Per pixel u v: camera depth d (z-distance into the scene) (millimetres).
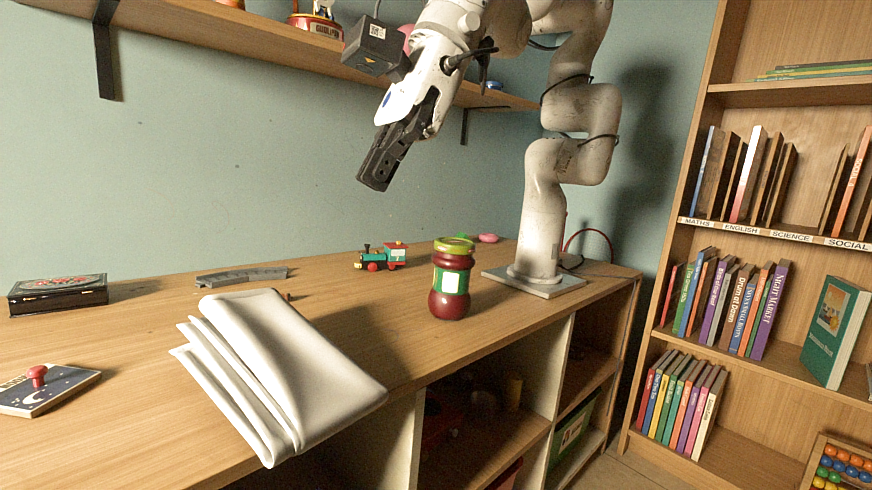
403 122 411
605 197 1400
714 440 1129
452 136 1192
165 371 425
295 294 679
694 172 1031
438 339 554
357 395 371
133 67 629
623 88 1323
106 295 573
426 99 386
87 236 634
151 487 283
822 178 990
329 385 373
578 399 890
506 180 1449
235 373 372
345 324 577
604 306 1119
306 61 739
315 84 850
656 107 1255
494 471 660
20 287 531
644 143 1291
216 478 301
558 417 821
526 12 474
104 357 442
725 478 987
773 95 911
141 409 363
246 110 762
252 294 479
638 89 1289
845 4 935
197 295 639
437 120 390
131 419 349
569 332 760
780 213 1054
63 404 361
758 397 1125
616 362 1077
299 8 791
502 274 863
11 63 537
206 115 716
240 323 413
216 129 732
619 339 1096
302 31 602
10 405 343
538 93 1474
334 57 689
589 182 746
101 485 282
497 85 1084
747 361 930
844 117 953
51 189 592
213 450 322
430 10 404
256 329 415
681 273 1106
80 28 577
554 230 807
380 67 398
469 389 878
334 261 902
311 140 871
